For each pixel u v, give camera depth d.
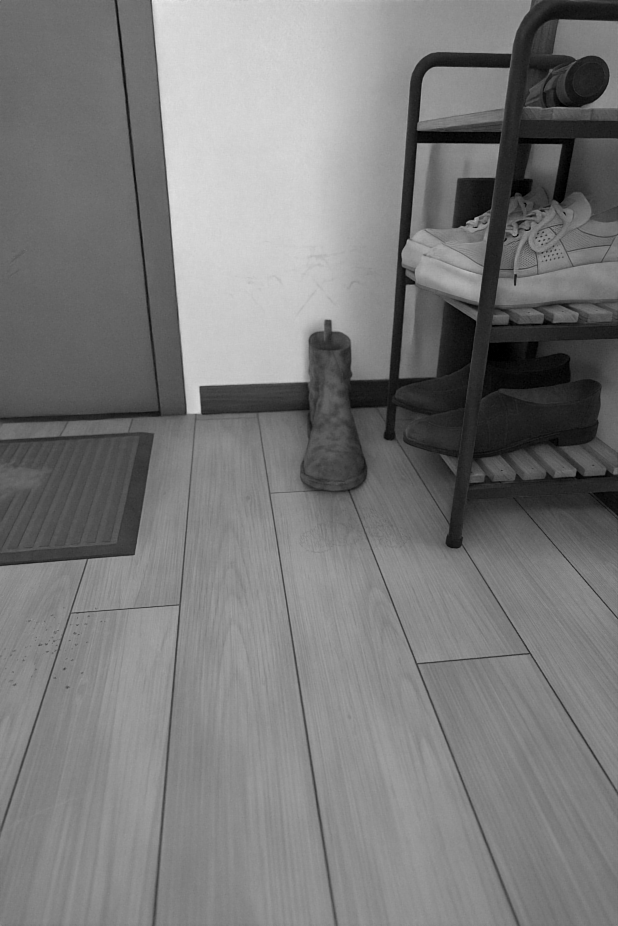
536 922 0.425
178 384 1.213
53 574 0.773
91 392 1.205
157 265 1.110
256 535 0.854
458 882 0.448
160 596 0.736
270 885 0.445
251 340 1.202
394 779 0.521
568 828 0.484
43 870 0.454
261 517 0.897
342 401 1.037
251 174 1.072
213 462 1.056
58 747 0.548
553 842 0.474
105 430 1.176
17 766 0.531
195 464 1.049
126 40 0.957
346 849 0.469
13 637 0.672
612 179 0.893
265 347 1.212
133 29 0.952
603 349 0.935
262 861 0.461
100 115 1.002
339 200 1.108
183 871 0.454
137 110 1.000
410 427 0.866
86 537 0.837
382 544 0.836
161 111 1.014
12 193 1.036
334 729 0.567
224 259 1.129
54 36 0.949
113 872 0.453
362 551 0.821
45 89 0.977
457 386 0.982
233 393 1.233
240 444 1.122
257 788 0.514
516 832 0.481
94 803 0.501
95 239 1.084
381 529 0.869
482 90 1.058
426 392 0.983
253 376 1.235
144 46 0.963
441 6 0.997
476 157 1.105
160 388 1.212
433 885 0.446
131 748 0.547
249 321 1.185
